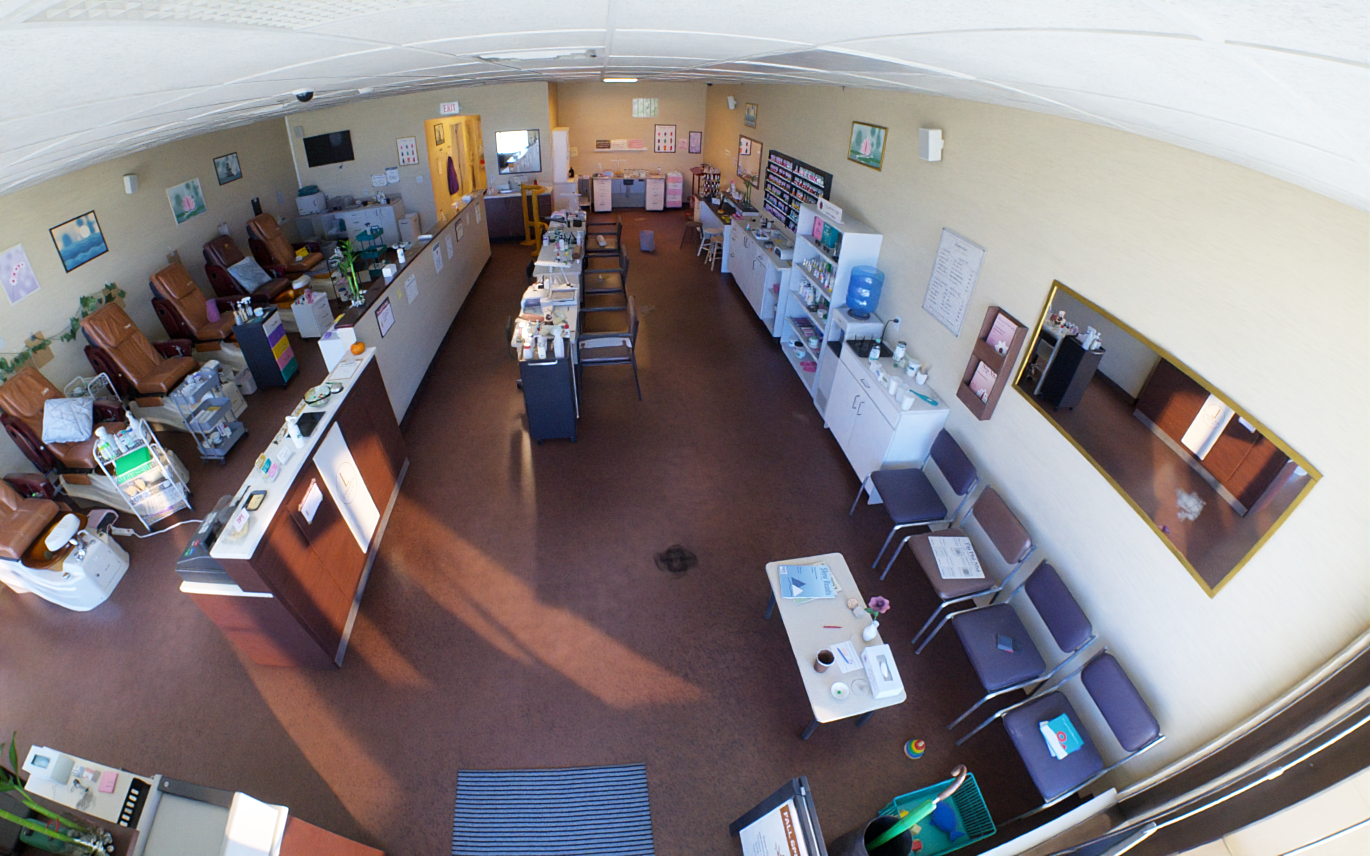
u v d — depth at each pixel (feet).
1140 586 5.357
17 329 8.222
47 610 6.738
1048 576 6.742
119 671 6.290
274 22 1.722
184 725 5.923
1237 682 3.664
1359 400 2.545
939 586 7.893
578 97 29.584
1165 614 4.887
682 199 34.936
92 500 9.134
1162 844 1.861
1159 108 2.488
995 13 1.663
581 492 11.606
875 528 10.912
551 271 16.330
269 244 19.152
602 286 17.999
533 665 8.061
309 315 16.721
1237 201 3.640
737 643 8.602
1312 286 2.943
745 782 6.571
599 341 14.428
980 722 7.109
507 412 14.043
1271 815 1.120
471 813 5.898
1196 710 4.141
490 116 24.474
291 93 6.666
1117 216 5.441
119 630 6.973
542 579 9.574
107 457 7.986
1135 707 4.794
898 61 4.268
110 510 9.139
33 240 8.448
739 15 2.880
